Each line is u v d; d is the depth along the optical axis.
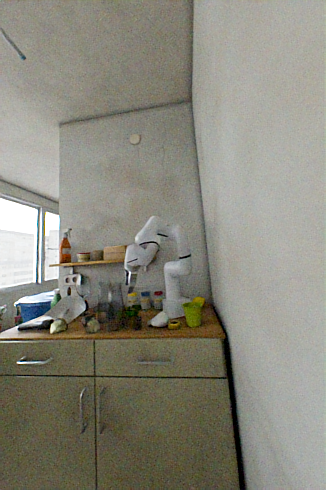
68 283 1.241
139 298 1.200
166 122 1.333
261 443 0.400
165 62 1.055
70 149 1.419
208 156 0.782
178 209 1.239
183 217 1.227
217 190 0.647
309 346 0.198
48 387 0.740
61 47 0.945
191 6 0.825
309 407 0.208
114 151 1.363
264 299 0.311
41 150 1.776
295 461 0.253
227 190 0.501
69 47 0.948
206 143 0.806
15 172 2.151
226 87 0.422
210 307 1.041
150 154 1.319
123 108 1.354
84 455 0.689
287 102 0.198
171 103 1.341
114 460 0.672
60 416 0.719
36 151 1.786
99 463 0.678
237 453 0.725
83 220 1.327
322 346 0.177
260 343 0.350
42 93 1.190
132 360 0.708
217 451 0.631
